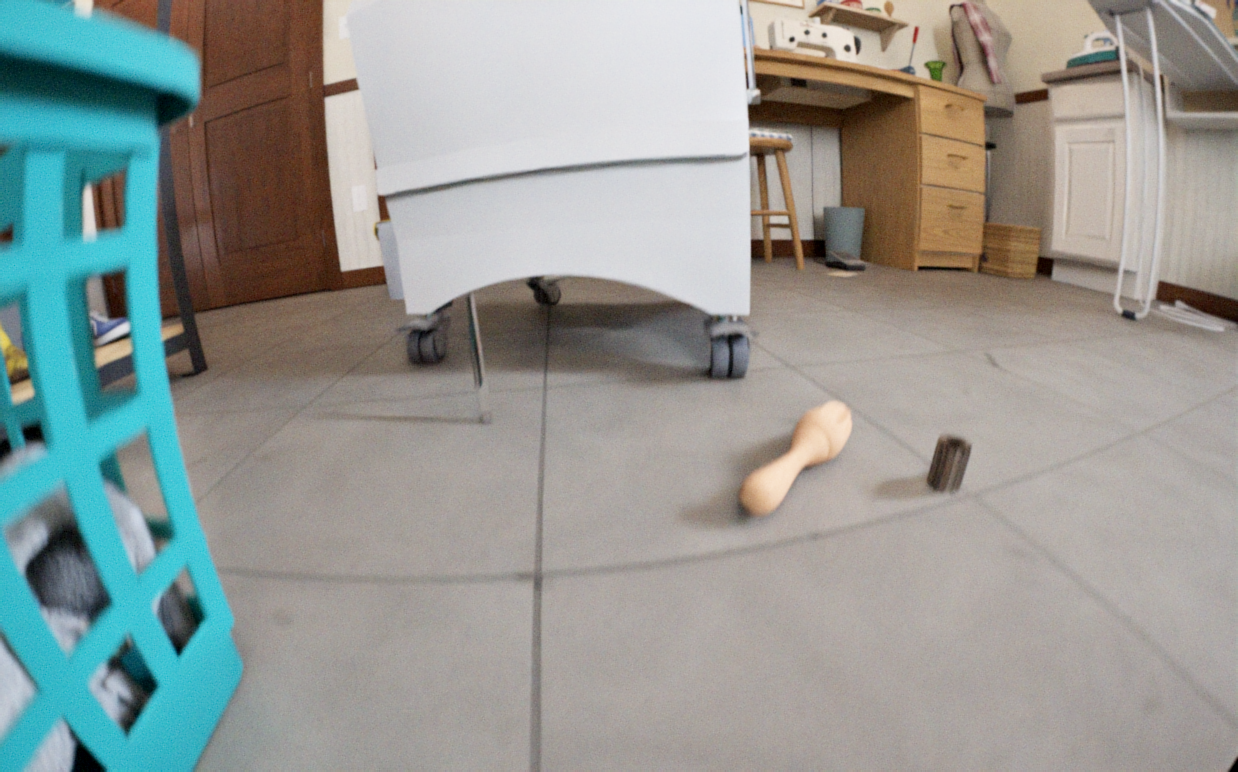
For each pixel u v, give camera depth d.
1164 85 0.698
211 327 1.272
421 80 0.477
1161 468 0.221
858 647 0.170
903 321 0.751
